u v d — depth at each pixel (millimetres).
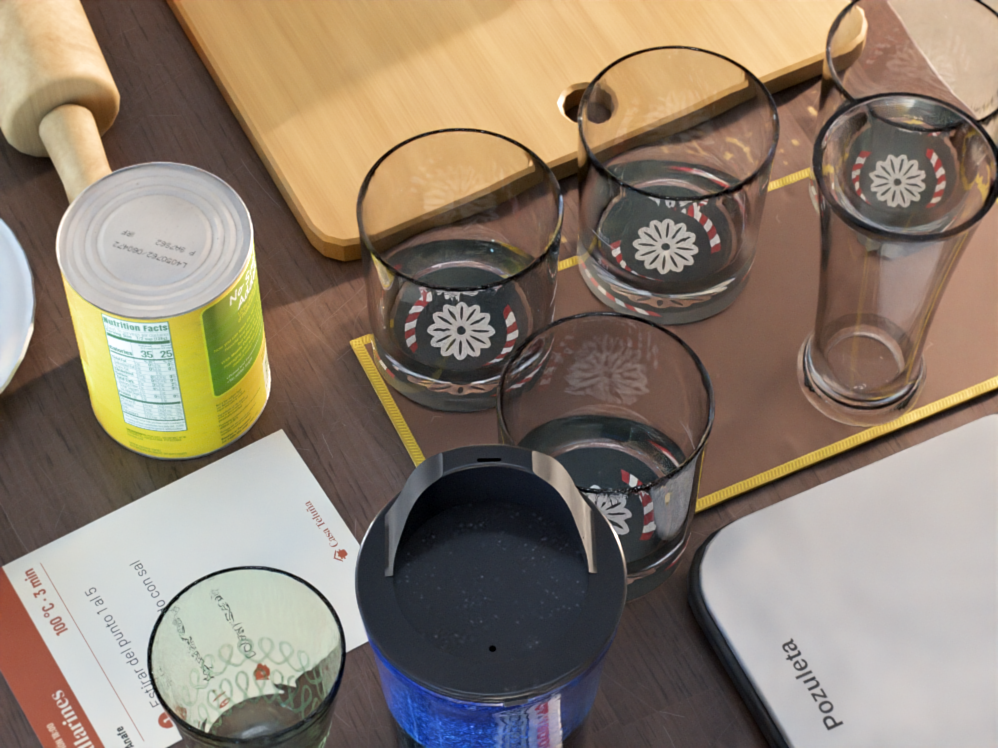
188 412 996
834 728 934
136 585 989
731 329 1059
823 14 1145
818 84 1141
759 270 1077
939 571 973
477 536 828
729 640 956
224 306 955
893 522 985
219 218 968
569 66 1126
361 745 951
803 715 937
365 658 972
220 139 1120
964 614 962
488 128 1105
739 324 1061
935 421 1036
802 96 1136
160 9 1164
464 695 788
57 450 1026
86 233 963
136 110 1130
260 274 1078
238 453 1025
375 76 1122
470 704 794
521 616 811
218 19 1141
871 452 1028
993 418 1013
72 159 1066
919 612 962
